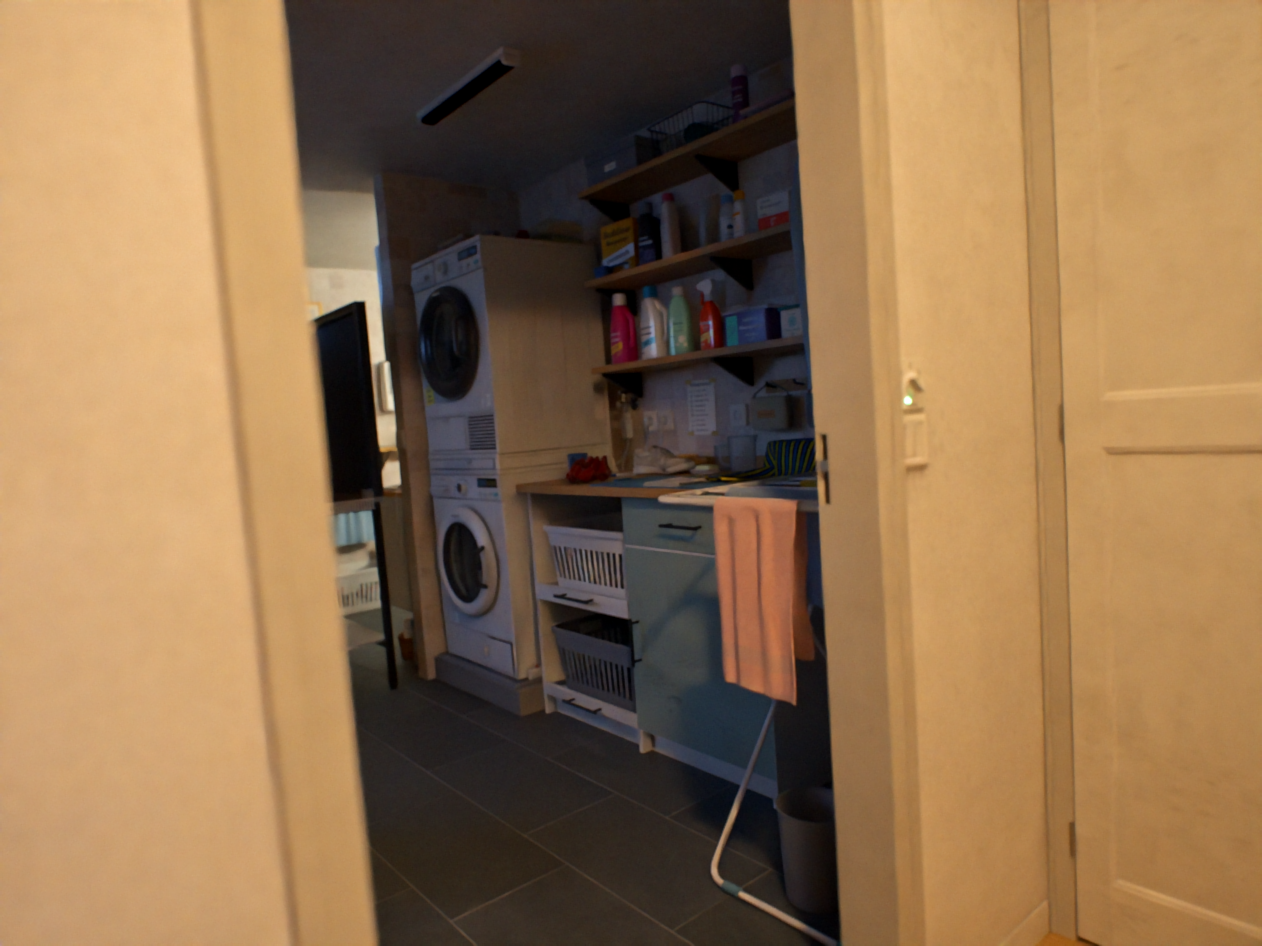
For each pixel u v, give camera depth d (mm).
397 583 3955
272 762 677
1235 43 1278
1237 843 1392
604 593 2844
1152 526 1445
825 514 1310
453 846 2181
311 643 689
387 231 3523
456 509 3351
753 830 2152
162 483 623
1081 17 1437
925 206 1315
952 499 1381
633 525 2612
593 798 2403
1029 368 1561
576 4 2216
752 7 2302
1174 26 1338
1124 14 1392
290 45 2323
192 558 637
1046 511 1579
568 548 2963
